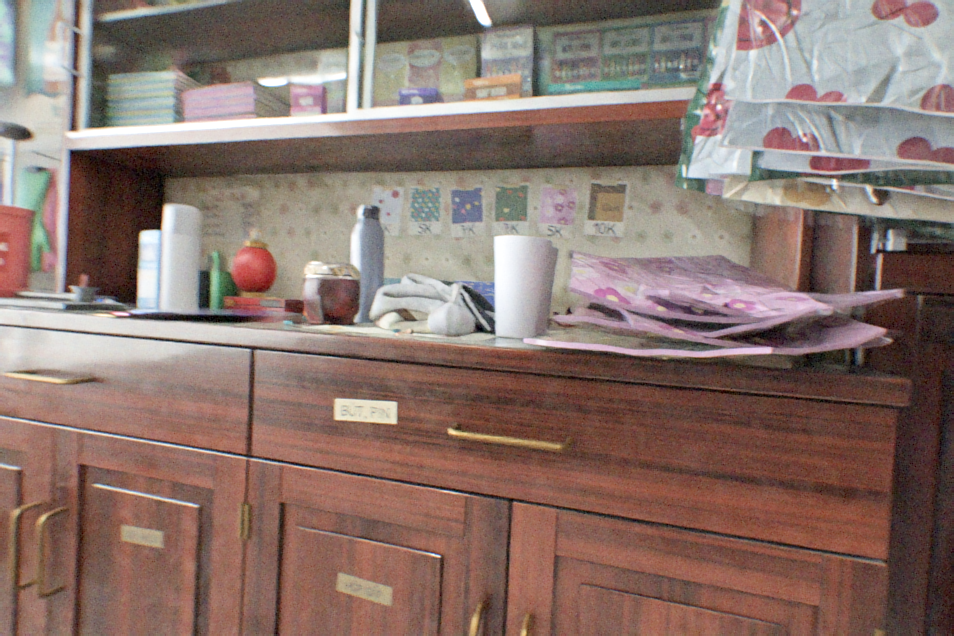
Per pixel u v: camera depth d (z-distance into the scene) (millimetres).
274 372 656
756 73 408
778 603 497
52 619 773
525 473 562
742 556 500
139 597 726
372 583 618
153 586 718
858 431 471
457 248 1096
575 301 1024
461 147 933
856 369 506
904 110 395
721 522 505
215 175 1270
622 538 532
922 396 546
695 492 511
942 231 525
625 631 533
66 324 746
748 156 501
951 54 365
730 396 502
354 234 876
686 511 514
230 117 1060
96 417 746
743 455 499
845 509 474
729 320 454
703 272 666
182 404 700
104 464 742
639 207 988
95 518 750
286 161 1098
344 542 630
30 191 1359
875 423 467
